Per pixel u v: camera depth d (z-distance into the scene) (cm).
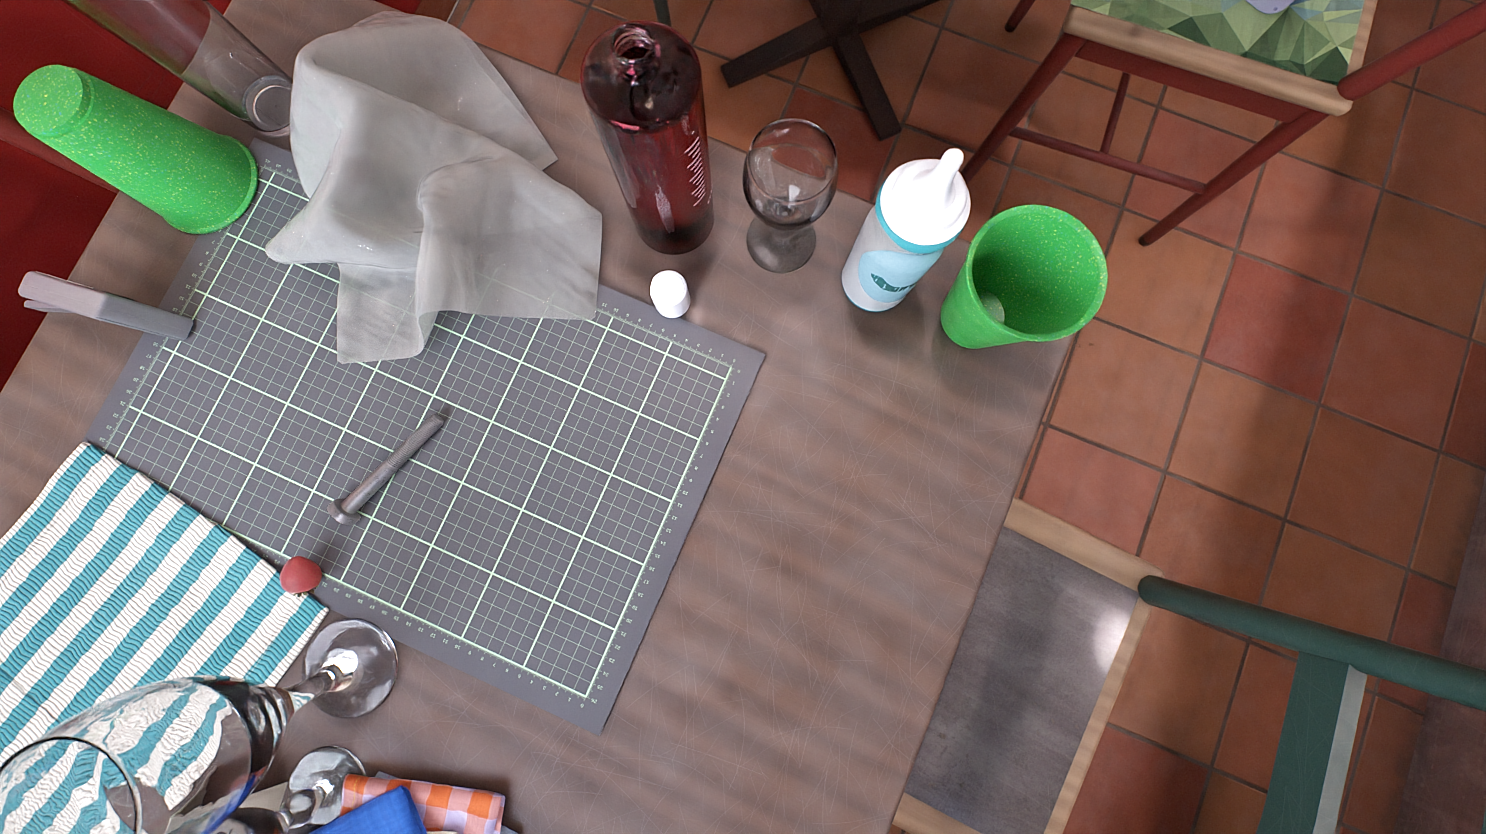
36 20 71.2
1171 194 125.3
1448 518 116.6
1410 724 112.0
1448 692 42.4
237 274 46.1
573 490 43.8
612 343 45.2
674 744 41.9
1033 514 71.9
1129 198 125.3
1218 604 60.6
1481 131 126.6
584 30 130.9
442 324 45.5
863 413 44.7
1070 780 68.2
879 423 44.6
